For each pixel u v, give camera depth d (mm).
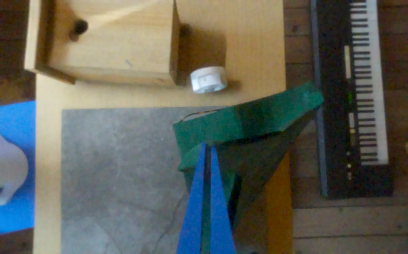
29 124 692
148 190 578
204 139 553
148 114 587
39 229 570
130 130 584
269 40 608
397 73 1295
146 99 592
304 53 1287
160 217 575
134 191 577
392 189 1185
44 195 574
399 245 1247
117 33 459
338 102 1180
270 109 591
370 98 1219
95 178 576
